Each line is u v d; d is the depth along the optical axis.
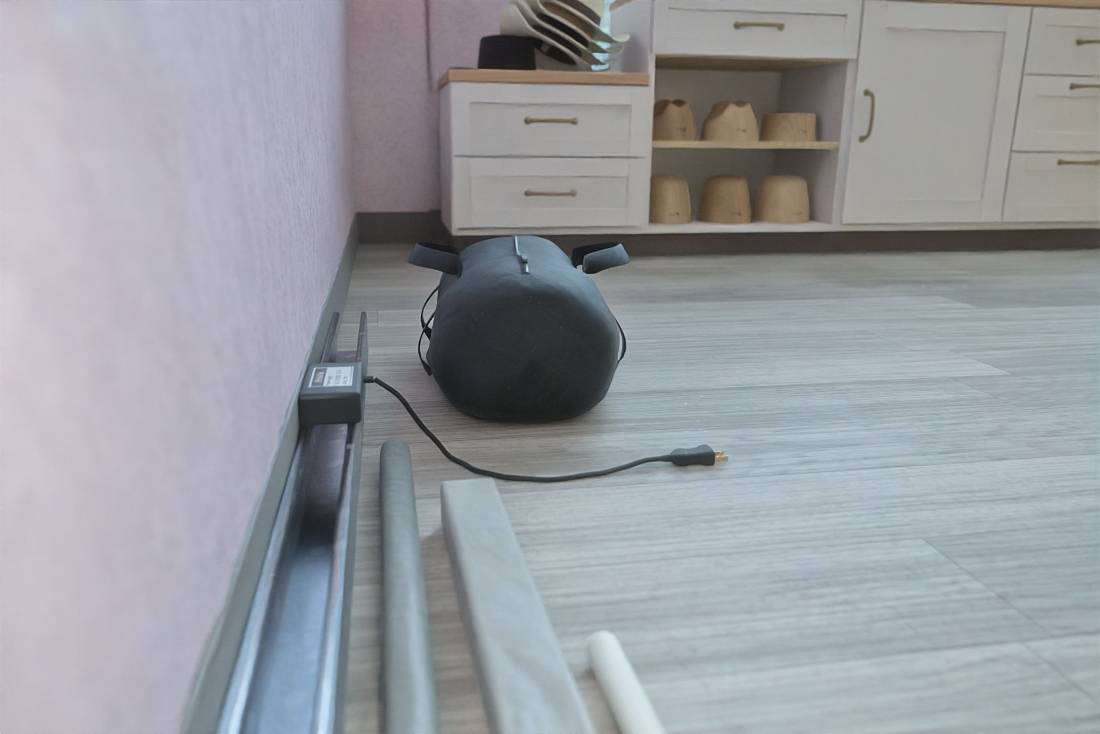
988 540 0.722
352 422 0.800
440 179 2.750
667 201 2.458
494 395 0.963
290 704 0.502
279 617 0.579
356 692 0.518
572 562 0.679
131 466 0.292
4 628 0.195
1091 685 0.531
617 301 1.767
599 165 2.314
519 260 1.043
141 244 0.314
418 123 2.616
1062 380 1.211
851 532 0.735
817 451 0.926
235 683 0.422
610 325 0.989
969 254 2.555
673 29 2.264
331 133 1.537
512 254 1.216
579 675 0.536
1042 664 0.552
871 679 0.535
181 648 0.349
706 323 1.564
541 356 0.957
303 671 0.533
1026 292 1.917
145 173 0.325
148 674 0.302
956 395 1.134
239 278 0.523
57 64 0.239
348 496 0.642
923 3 2.362
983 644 0.573
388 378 1.190
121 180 0.294
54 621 0.223
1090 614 0.611
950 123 2.477
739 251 2.525
